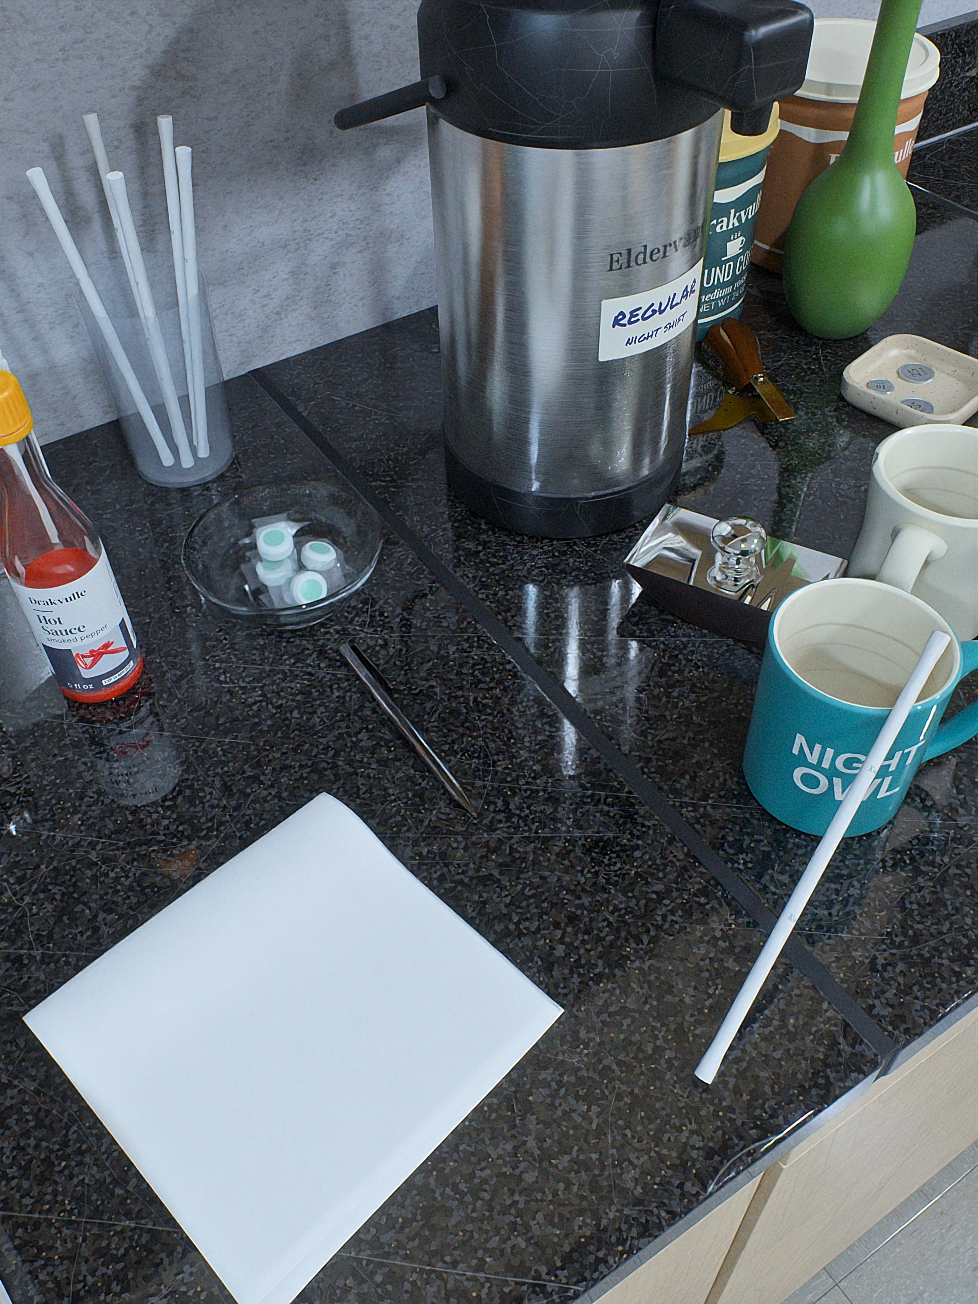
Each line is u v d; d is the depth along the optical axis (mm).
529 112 500
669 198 540
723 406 772
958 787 552
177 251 665
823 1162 690
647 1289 634
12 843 543
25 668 621
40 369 734
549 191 525
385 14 717
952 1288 1212
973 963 488
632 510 675
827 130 803
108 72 648
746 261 806
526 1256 413
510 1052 464
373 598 653
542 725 585
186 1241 420
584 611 641
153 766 573
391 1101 452
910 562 548
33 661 625
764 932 501
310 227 779
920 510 552
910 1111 770
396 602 650
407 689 604
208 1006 479
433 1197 428
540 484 652
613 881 520
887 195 745
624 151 512
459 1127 446
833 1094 452
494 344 597
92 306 637
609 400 610
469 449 666
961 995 479
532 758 570
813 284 784
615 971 490
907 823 538
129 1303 406
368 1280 409
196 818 550
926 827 537
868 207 745
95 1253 418
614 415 619
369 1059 464
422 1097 453
